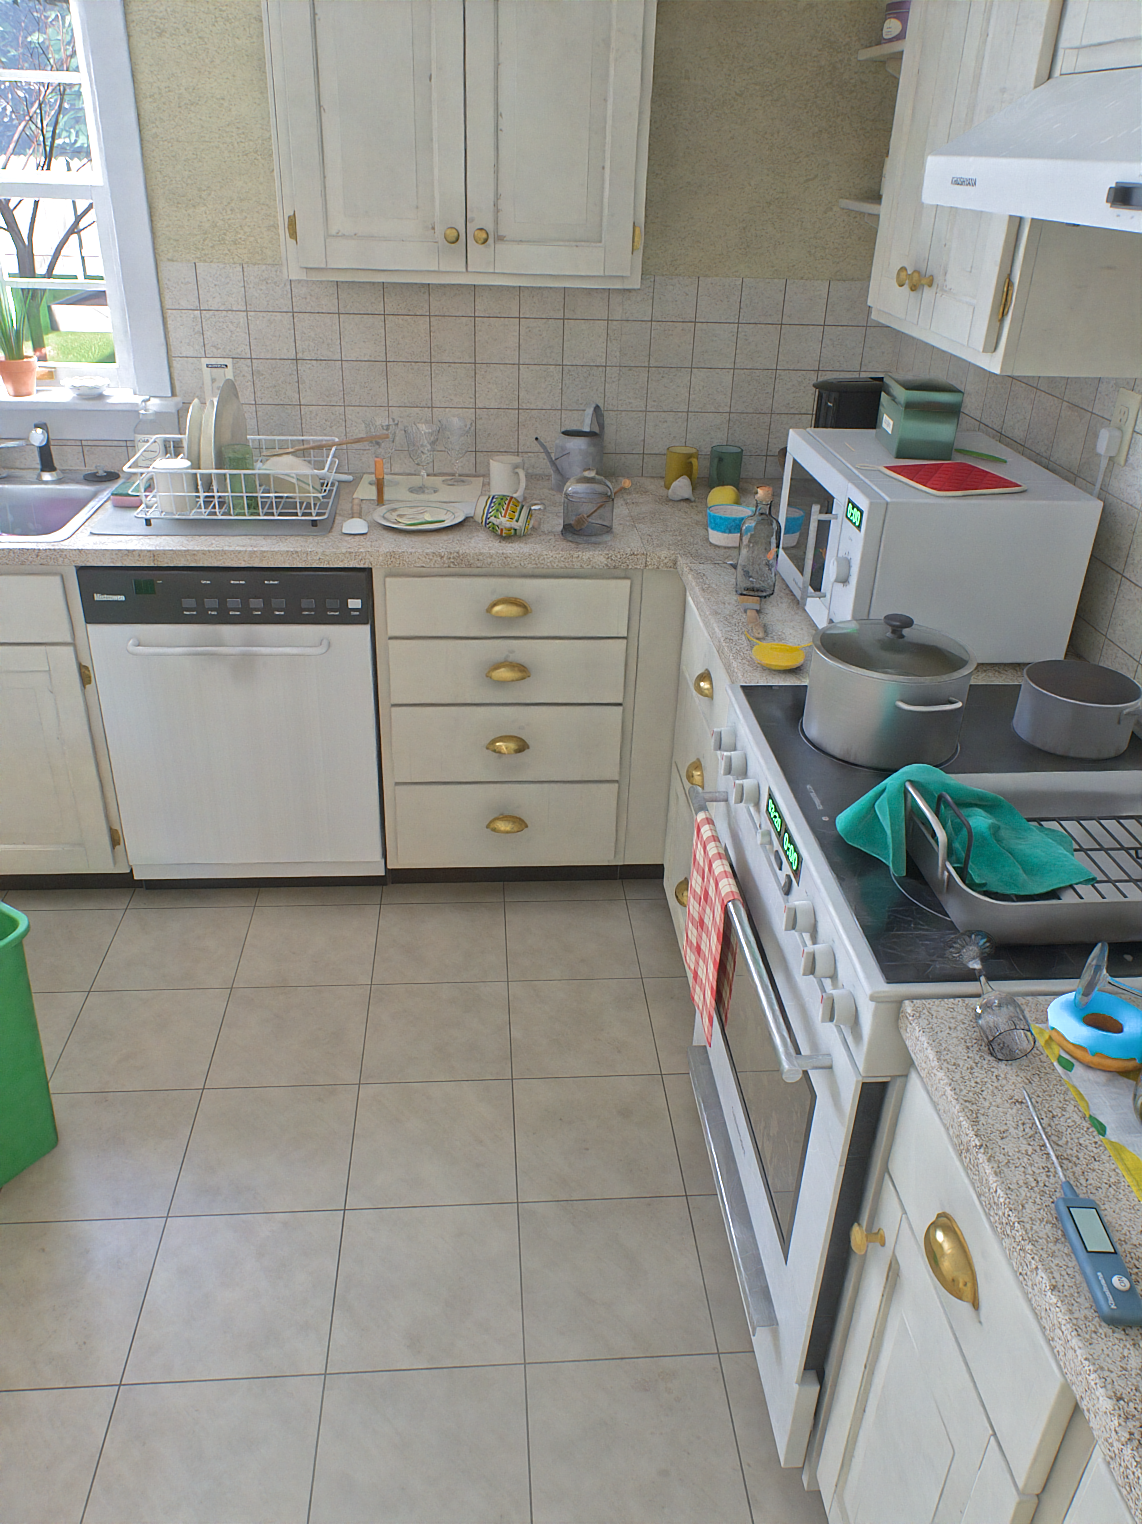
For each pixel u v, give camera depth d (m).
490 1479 1.615
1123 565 1.862
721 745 1.797
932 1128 1.116
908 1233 1.181
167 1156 2.103
